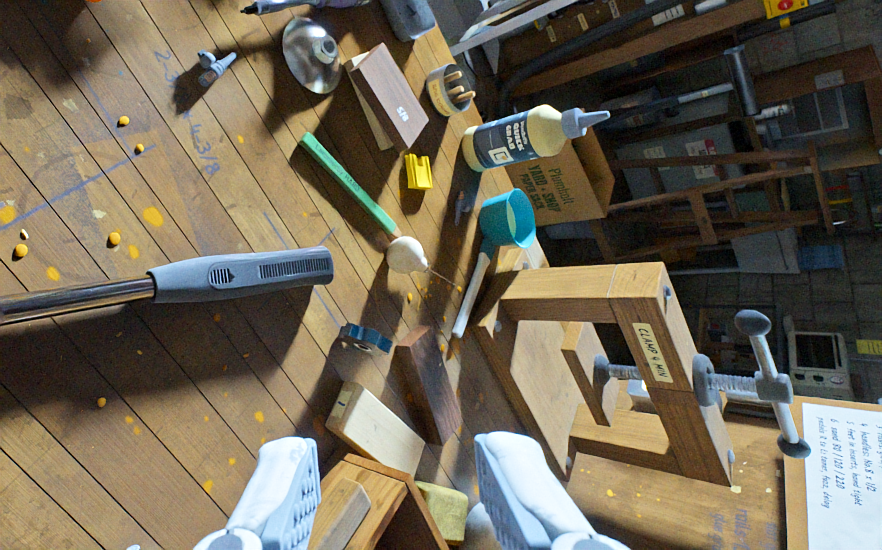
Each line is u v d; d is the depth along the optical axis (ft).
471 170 2.149
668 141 11.634
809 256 12.292
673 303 1.694
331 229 1.532
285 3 1.442
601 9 7.314
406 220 1.790
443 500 1.573
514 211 2.215
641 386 2.396
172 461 1.099
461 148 2.122
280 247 1.390
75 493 0.963
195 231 1.221
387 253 1.659
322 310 1.460
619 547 0.228
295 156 1.477
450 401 1.709
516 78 8.206
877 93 9.503
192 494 1.118
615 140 12.531
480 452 0.343
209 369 1.192
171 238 1.176
